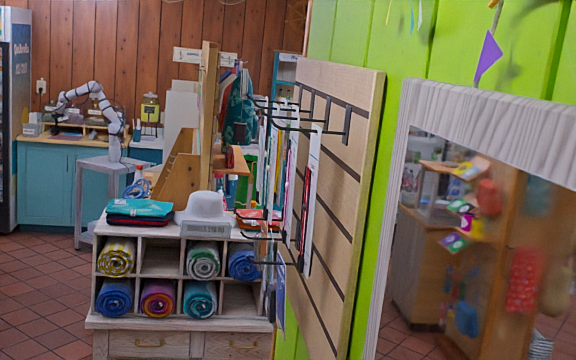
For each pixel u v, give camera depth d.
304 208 0.762
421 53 0.572
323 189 0.857
